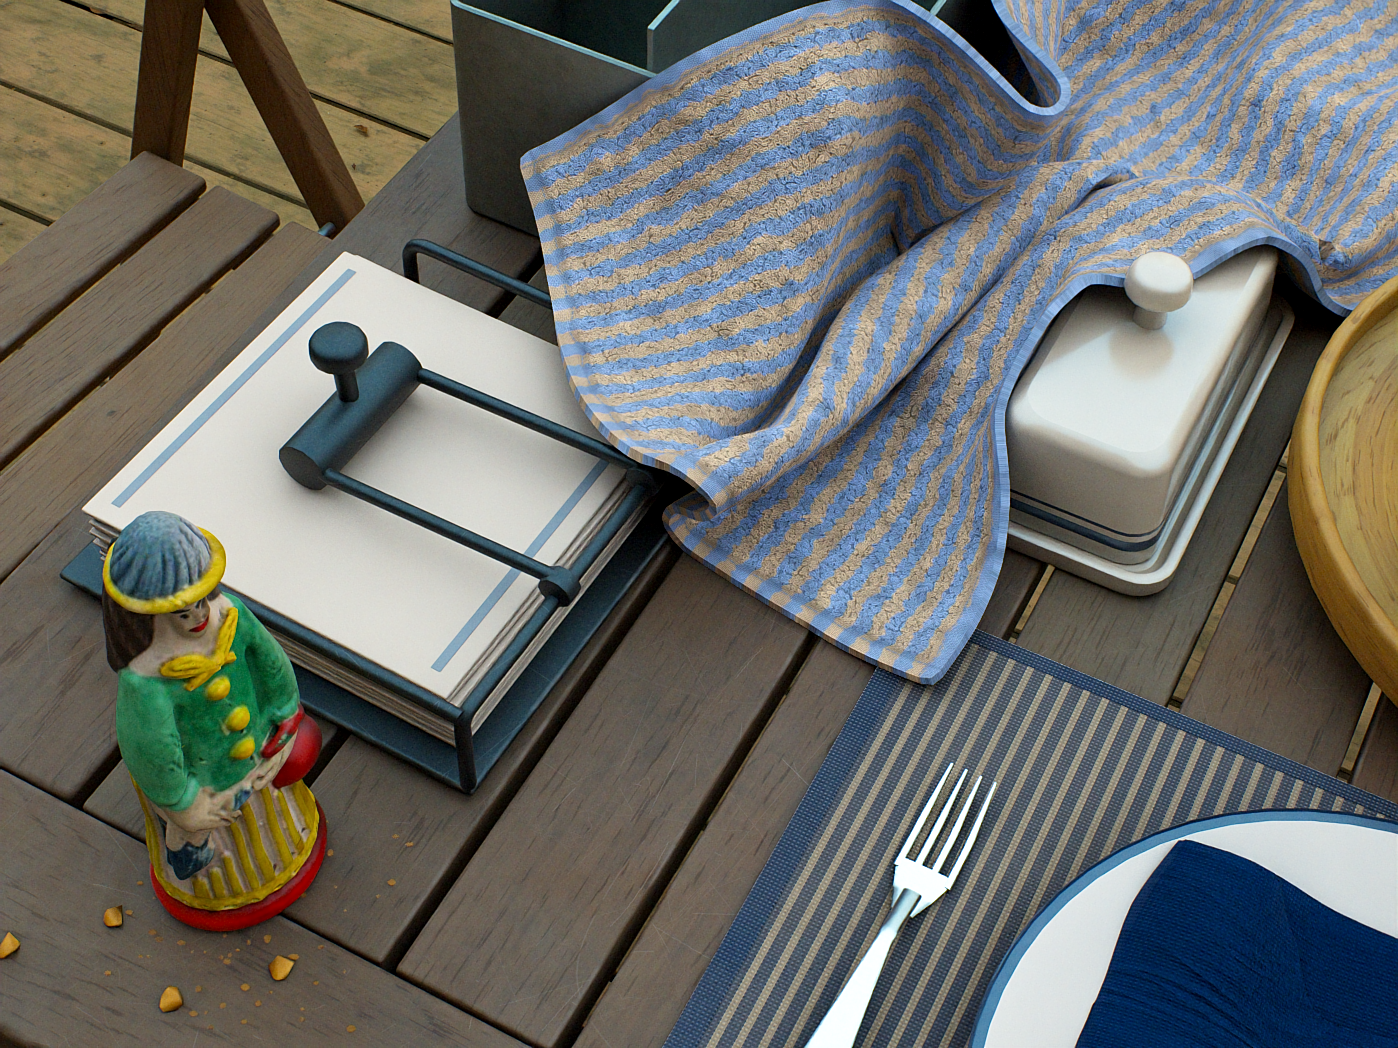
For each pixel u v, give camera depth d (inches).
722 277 30.74
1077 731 28.98
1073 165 33.99
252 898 26.21
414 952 26.53
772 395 30.86
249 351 31.31
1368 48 38.10
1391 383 32.05
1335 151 35.93
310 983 26.20
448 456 30.07
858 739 28.76
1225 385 31.83
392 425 30.42
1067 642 30.11
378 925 26.78
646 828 27.83
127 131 81.19
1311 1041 25.69
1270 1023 25.58
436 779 28.25
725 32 33.48
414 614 28.19
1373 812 28.26
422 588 28.48
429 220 35.57
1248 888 26.02
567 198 32.12
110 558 22.41
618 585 30.14
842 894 27.18
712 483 28.30
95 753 28.33
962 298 32.22
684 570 30.74
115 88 82.78
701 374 30.32
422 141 81.26
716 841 27.77
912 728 28.92
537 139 33.48
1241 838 27.04
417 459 30.01
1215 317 31.38
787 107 30.39
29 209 77.95
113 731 28.57
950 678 29.50
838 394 30.08
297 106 50.30
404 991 26.17
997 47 37.19
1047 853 27.68
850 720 28.96
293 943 26.56
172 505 29.29
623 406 29.74
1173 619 30.45
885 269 32.49
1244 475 32.35
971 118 31.47
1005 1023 25.22
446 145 36.87
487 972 26.38
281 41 49.65
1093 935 26.16
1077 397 30.21
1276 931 25.97
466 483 29.74
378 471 29.83
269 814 25.39
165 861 25.86
